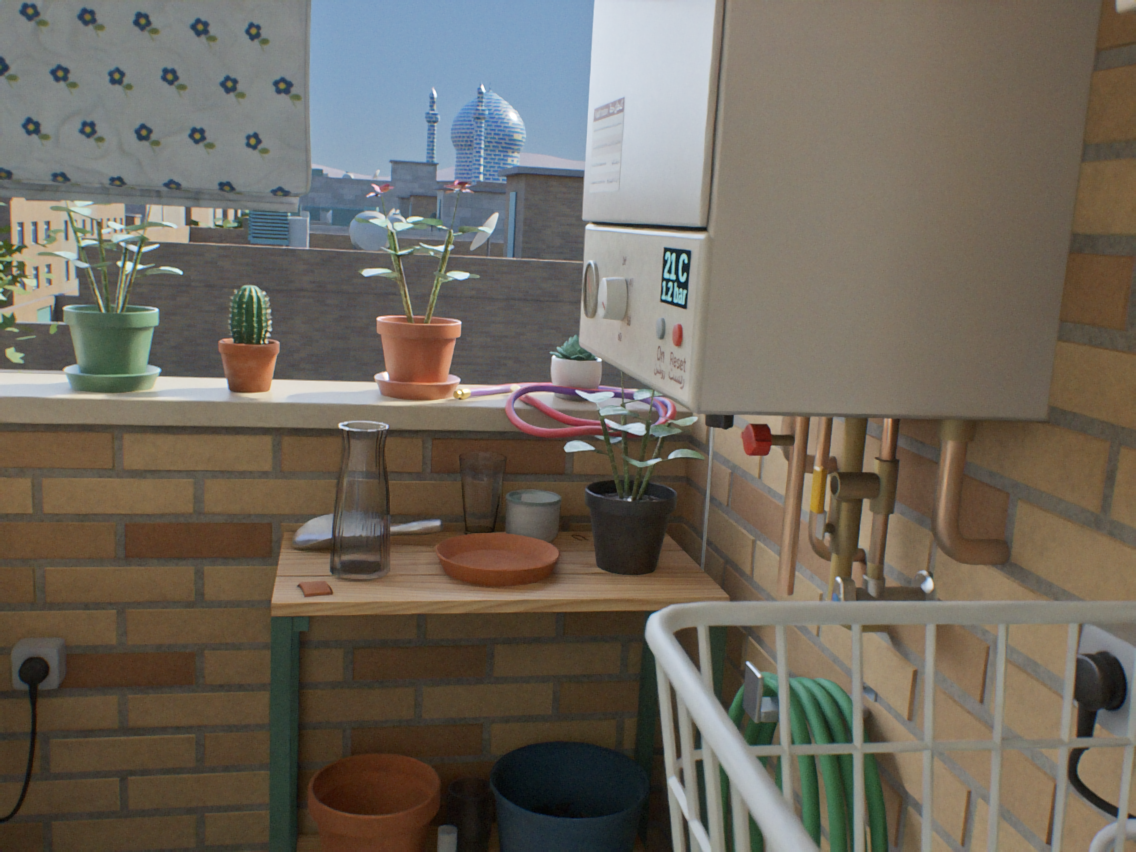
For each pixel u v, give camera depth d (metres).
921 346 0.864
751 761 0.381
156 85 1.133
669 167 0.891
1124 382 0.809
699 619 0.535
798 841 0.334
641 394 1.659
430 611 1.439
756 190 0.815
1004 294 0.870
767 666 1.467
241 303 1.706
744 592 1.556
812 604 0.549
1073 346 0.866
